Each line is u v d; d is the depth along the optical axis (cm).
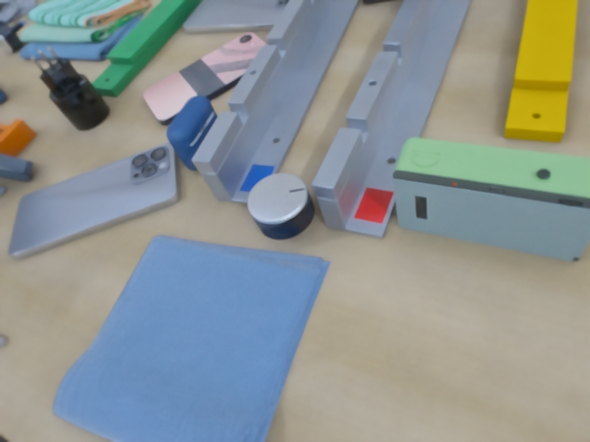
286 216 28.6
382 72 33.7
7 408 30.2
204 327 29.8
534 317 25.5
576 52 37.2
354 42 45.5
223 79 45.8
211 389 26.9
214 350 28.6
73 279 35.7
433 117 36.7
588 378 23.0
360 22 47.4
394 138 35.8
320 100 41.4
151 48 53.1
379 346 26.7
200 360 28.4
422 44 41.6
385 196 32.6
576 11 40.3
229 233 34.6
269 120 40.2
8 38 62.5
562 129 31.3
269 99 39.6
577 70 35.9
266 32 50.8
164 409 26.0
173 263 33.4
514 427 22.5
